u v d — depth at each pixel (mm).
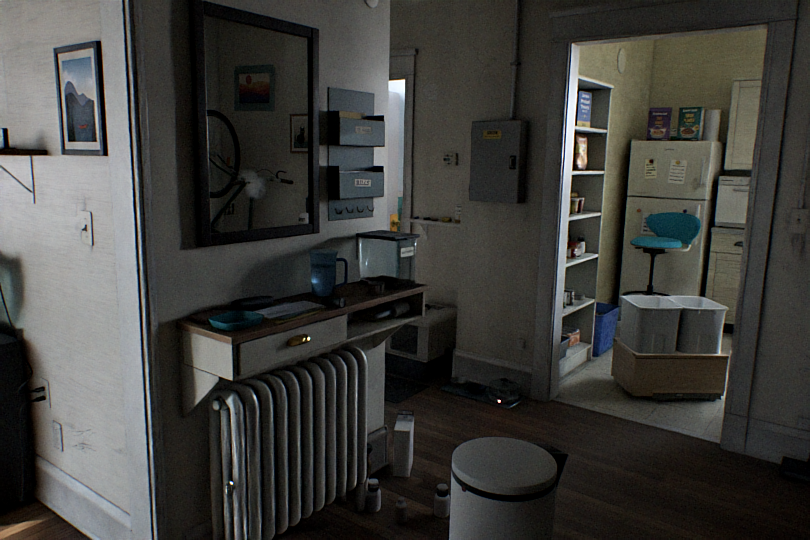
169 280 1948
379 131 2583
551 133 3563
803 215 2896
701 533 2488
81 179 2107
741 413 3149
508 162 3660
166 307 1951
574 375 4282
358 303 2270
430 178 4460
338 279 2581
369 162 2646
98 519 2330
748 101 5259
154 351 1910
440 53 4280
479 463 1777
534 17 3557
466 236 4014
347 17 2440
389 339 4212
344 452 2440
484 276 3971
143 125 1795
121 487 2215
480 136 3749
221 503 2128
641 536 2460
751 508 2675
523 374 3878
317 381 2281
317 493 2358
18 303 2547
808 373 2969
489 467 1754
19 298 2535
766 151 2940
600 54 4899
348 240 2602
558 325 3784
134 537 2078
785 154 2913
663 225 5324
